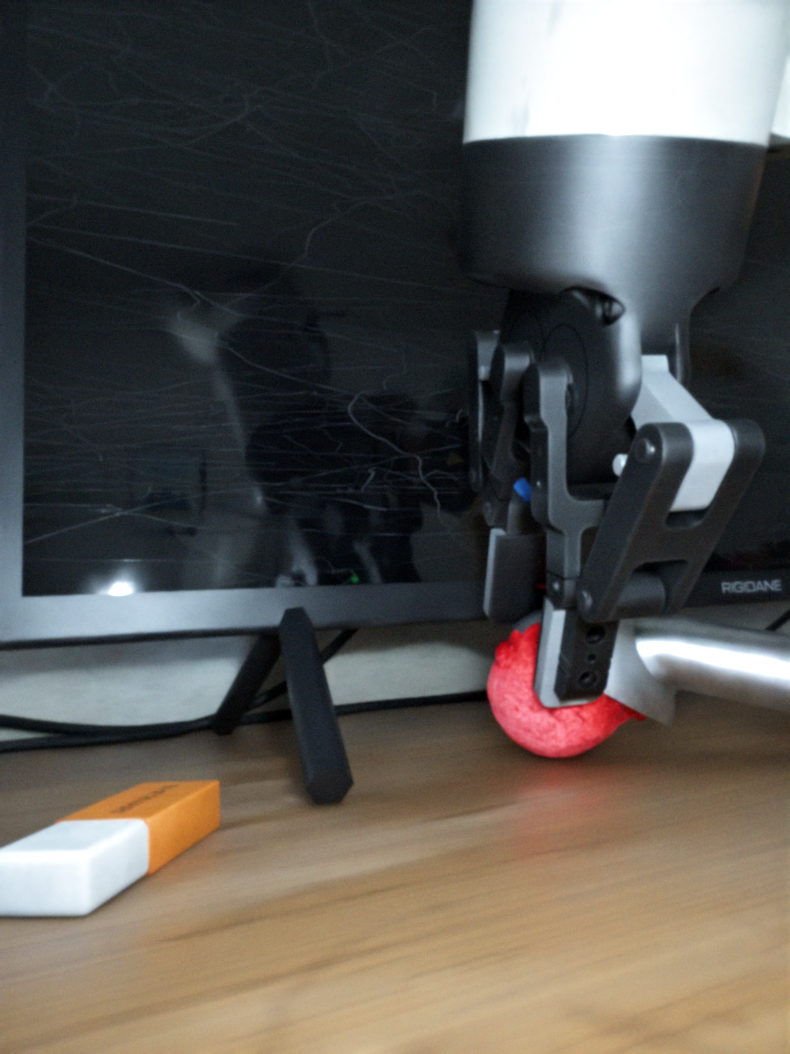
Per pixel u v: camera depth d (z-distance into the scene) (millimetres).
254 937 116
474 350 256
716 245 161
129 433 265
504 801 194
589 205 154
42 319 259
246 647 446
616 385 165
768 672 216
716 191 154
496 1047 82
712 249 160
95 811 161
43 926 127
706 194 154
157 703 420
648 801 184
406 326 320
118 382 266
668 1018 85
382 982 98
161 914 129
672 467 146
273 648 301
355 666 472
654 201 152
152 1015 94
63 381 259
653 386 162
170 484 268
